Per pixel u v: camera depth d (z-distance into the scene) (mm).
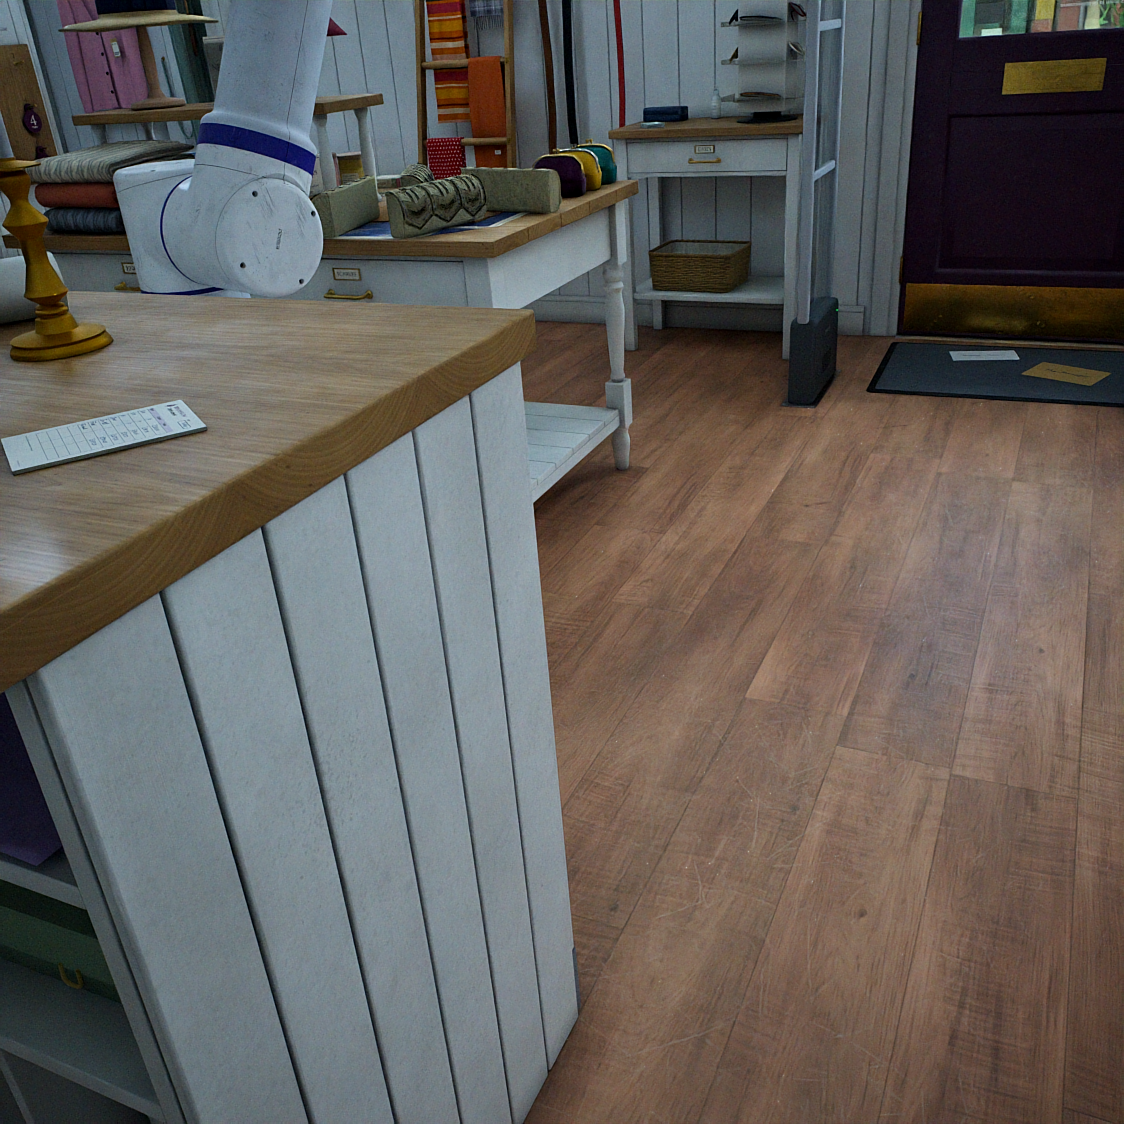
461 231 2215
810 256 3207
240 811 704
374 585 812
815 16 2904
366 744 832
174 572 612
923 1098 1245
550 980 1268
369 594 810
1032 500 2667
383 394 782
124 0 2567
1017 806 1677
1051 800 1683
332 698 782
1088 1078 1253
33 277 935
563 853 1264
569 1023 1350
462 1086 1082
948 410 3283
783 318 3810
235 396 801
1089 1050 1286
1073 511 2596
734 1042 1331
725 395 3562
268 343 936
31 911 792
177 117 2597
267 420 744
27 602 525
